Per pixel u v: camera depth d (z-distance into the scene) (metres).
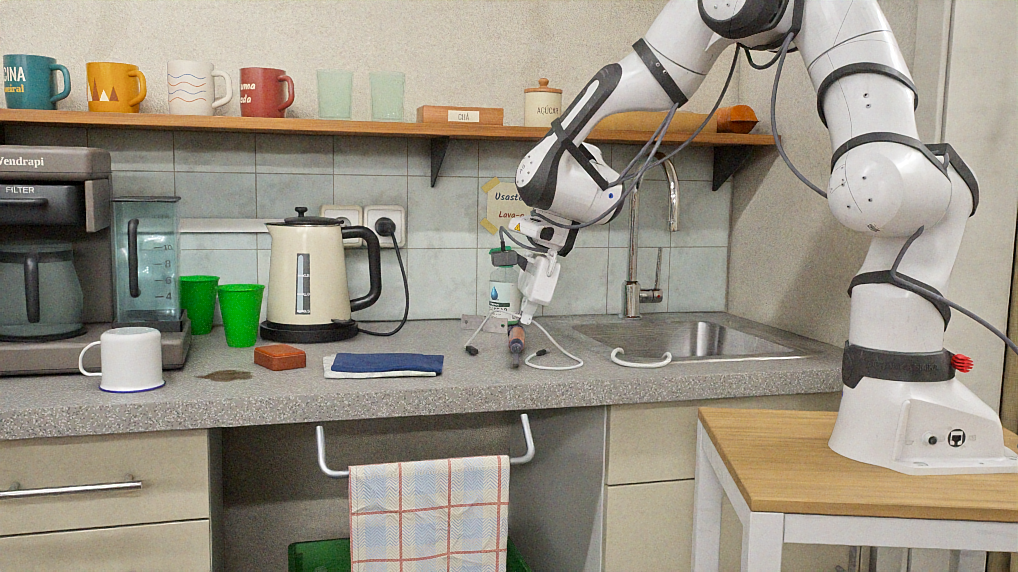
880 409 1.104
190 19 1.706
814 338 1.778
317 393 1.265
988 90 1.450
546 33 1.901
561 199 1.413
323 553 1.641
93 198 1.330
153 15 1.688
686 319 1.960
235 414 1.233
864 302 1.118
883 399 1.102
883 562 1.575
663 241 2.029
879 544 0.985
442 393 1.312
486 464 1.276
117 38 1.676
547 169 1.384
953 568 1.357
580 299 1.990
